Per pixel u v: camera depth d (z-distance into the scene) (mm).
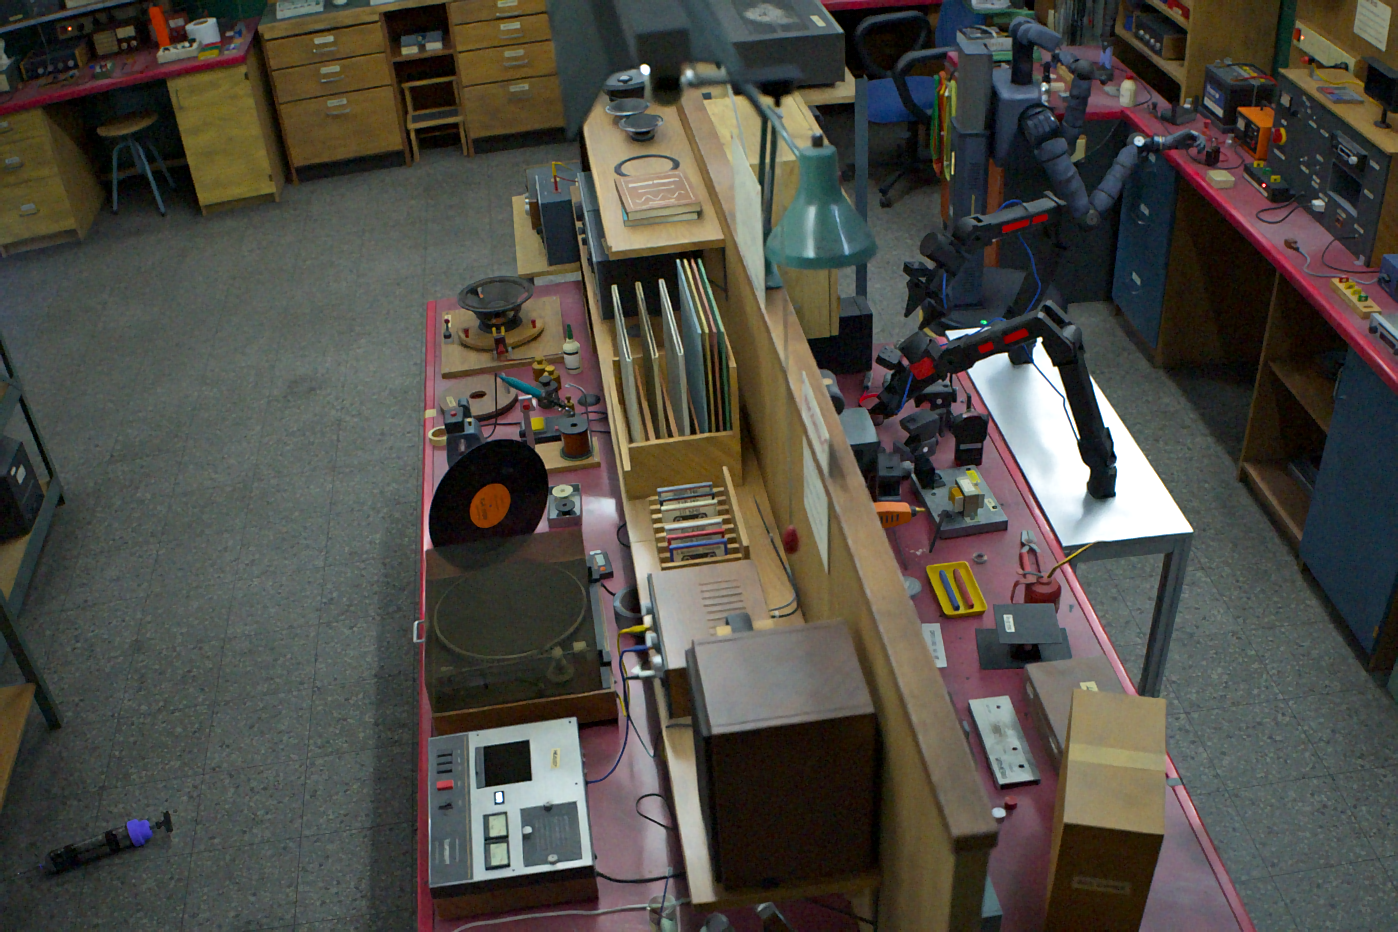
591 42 1324
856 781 1870
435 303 3933
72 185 6523
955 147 4479
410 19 6681
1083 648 2723
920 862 1711
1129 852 2089
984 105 4341
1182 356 5006
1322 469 3899
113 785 3883
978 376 3461
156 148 6964
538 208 3974
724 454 2623
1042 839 2398
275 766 3887
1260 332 4960
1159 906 2282
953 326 4816
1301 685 3839
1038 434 3266
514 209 4311
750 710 1799
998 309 4864
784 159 2753
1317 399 4012
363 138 6691
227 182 6554
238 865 3642
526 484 2971
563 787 2443
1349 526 3803
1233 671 3894
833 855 1972
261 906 3540
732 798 1862
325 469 4912
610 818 2512
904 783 1741
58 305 6134
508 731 2548
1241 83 4395
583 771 2496
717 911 2353
